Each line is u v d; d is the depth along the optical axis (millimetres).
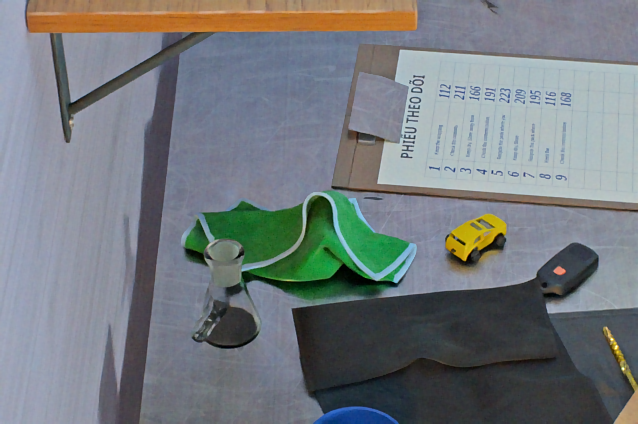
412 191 1779
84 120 1407
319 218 1706
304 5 1156
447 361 1601
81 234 1389
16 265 1125
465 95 1885
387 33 1969
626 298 1673
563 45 1950
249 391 1595
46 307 1232
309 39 1963
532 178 1790
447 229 1743
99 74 1490
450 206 1767
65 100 1291
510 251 1720
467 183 1786
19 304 1134
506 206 1766
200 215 1740
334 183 1788
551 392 1577
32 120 1183
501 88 1893
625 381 1598
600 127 1845
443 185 1784
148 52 1839
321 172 1805
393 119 1852
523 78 1904
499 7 2001
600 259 1711
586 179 1788
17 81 1132
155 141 1898
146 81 1820
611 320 1652
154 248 1883
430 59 1929
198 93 1898
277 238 1726
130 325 1682
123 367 1631
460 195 1774
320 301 1675
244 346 1635
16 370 1123
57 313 1276
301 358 1616
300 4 1157
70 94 1339
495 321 1637
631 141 1829
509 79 1903
